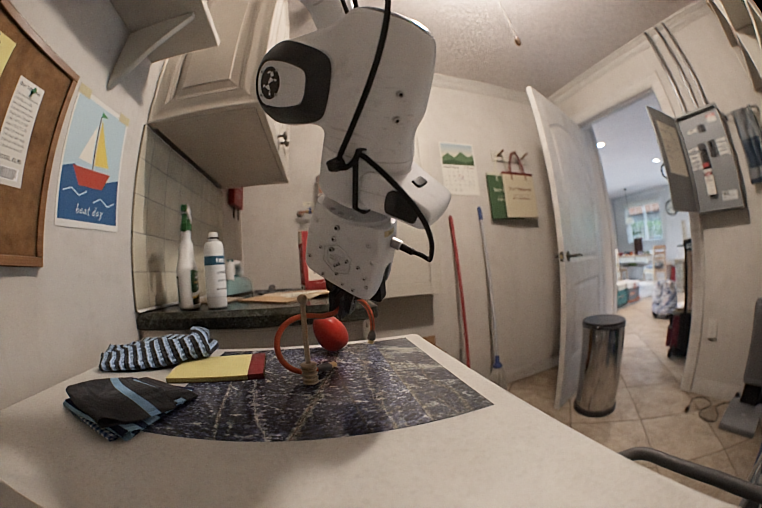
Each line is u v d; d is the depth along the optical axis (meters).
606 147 2.944
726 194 0.637
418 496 0.125
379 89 0.187
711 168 0.712
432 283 1.650
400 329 1.779
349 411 0.244
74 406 0.138
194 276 0.622
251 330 0.587
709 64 0.455
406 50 0.170
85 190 0.340
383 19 0.153
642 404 1.039
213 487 0.121
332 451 0.179
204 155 0.834
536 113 1.404
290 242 1.670
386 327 1.763
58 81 0.179
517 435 0.170
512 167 1.998
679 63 0.694
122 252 0.485
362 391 0.290
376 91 0.188
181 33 0.427
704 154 0.738
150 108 0.545
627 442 0.809
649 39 0.807
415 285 1.630
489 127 1.976
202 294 0.954
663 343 1.689
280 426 0.213
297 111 0.217
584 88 1.633
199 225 0.961
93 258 0.377
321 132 1.728
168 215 0.712
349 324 0.633
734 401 0.426
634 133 2.344
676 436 0.625
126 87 0.409
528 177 1.927
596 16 0.900
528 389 1.733
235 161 0.943
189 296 0.600
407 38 0.165
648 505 0.053
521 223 1.989
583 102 1.695
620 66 1.202
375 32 0.163
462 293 1.768
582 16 0.951
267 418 0.227
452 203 1.880
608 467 0.100
